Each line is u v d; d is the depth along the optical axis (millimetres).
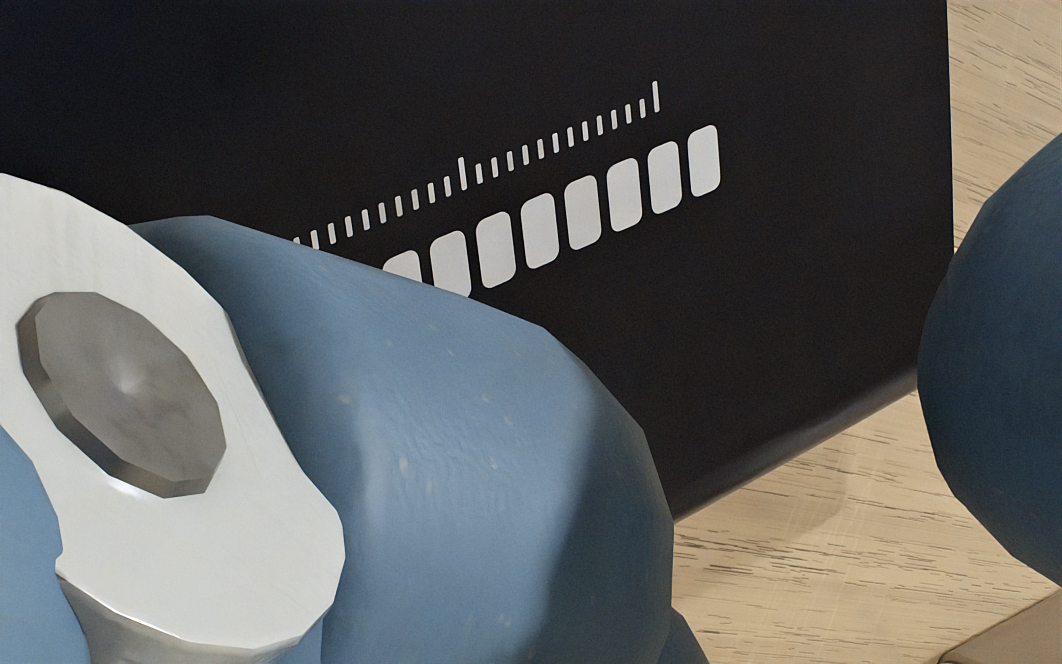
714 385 124
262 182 100
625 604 71
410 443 63
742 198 121
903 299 133
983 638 168
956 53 146
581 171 112
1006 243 77
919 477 159
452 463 64
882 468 155
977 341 78
